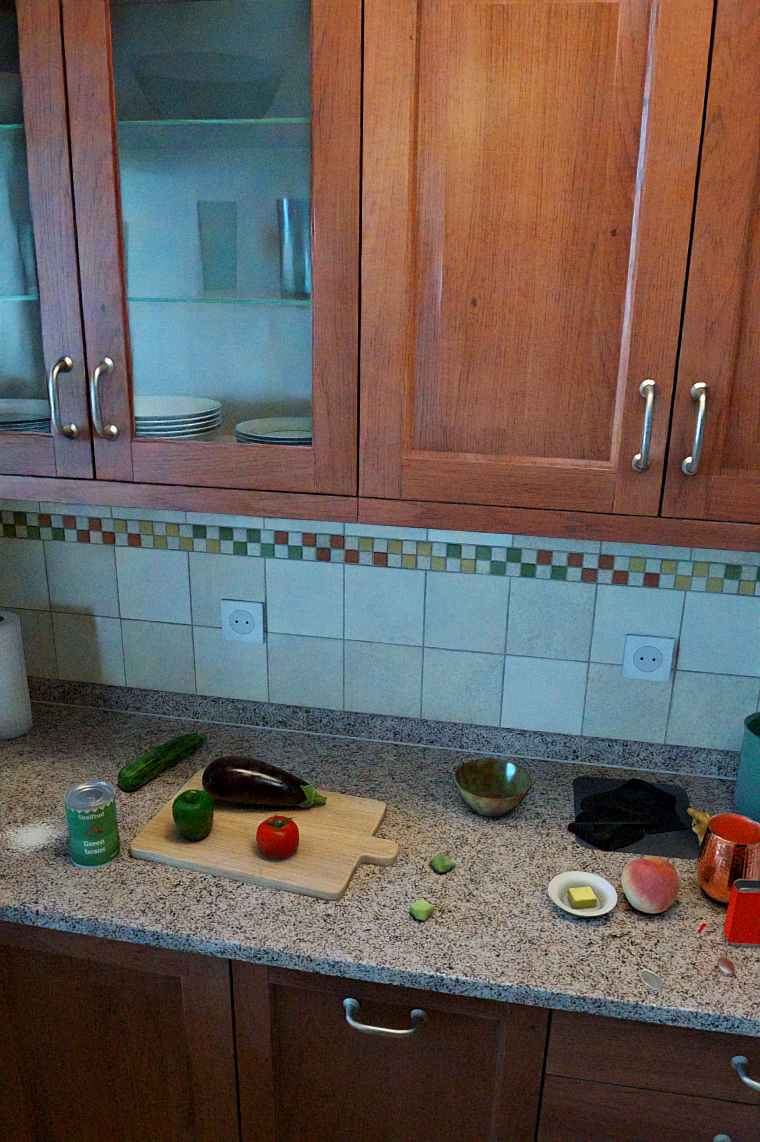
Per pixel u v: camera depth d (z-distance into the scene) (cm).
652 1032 118.8
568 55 105.9
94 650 183.3
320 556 167.4
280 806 151.3
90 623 181.4
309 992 128.5
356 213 116.2
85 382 130.7
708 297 111.7
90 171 120.6
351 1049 129.7
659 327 113.9
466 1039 125.1
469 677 169.8
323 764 167.7
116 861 139.3
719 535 121.0
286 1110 137.2
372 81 110.7
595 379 117.7
